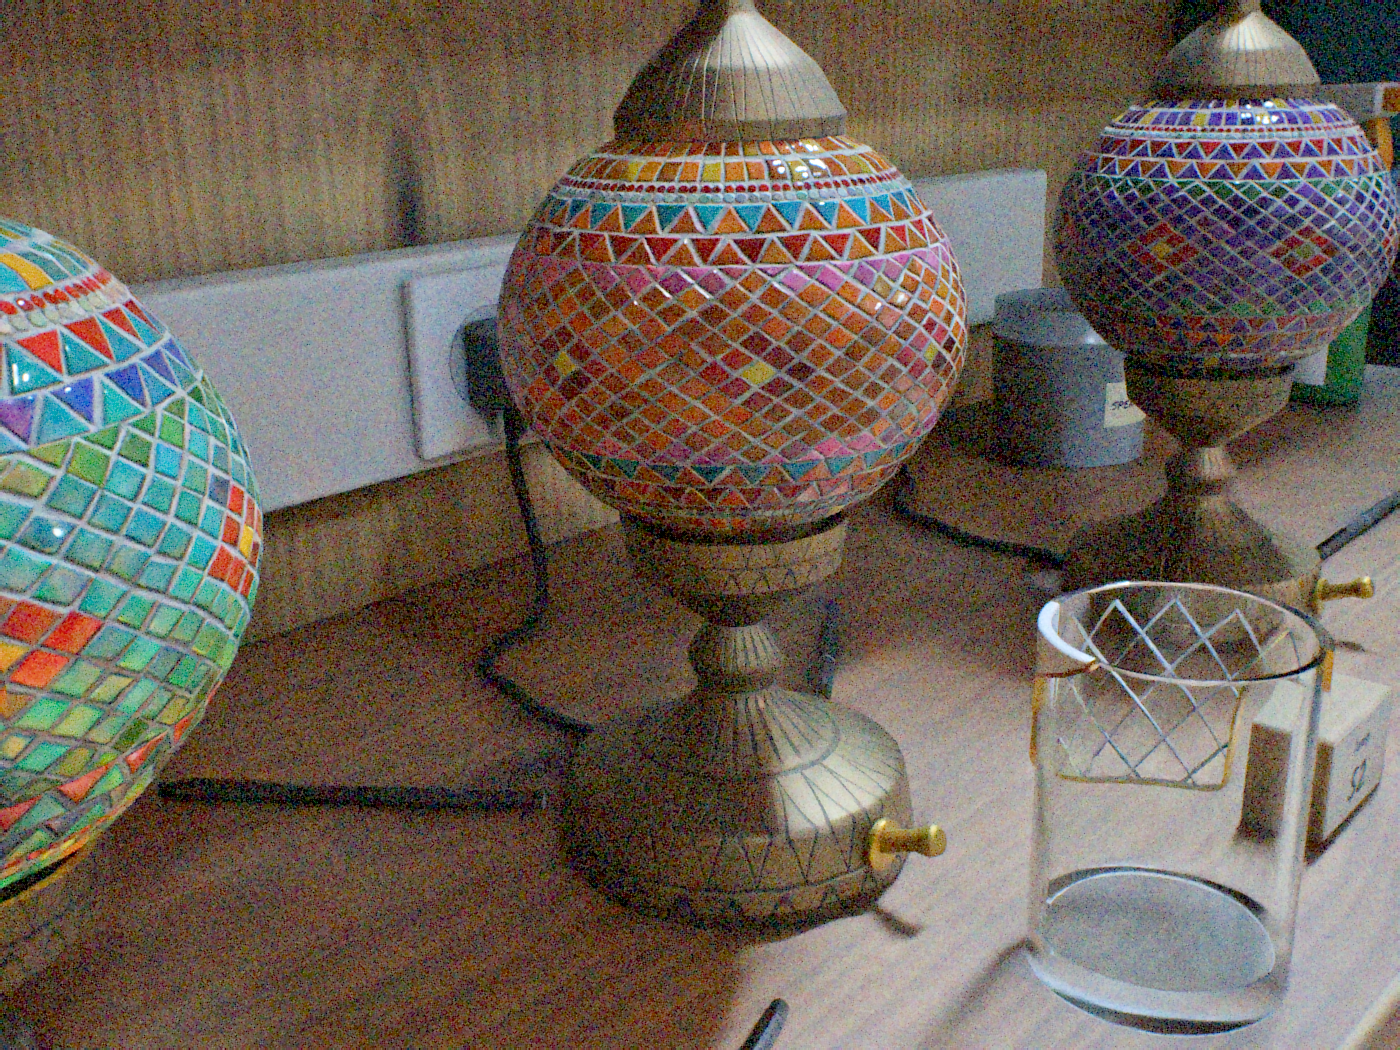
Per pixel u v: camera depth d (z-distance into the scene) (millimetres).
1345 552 775
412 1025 414
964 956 440
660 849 455
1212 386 638
